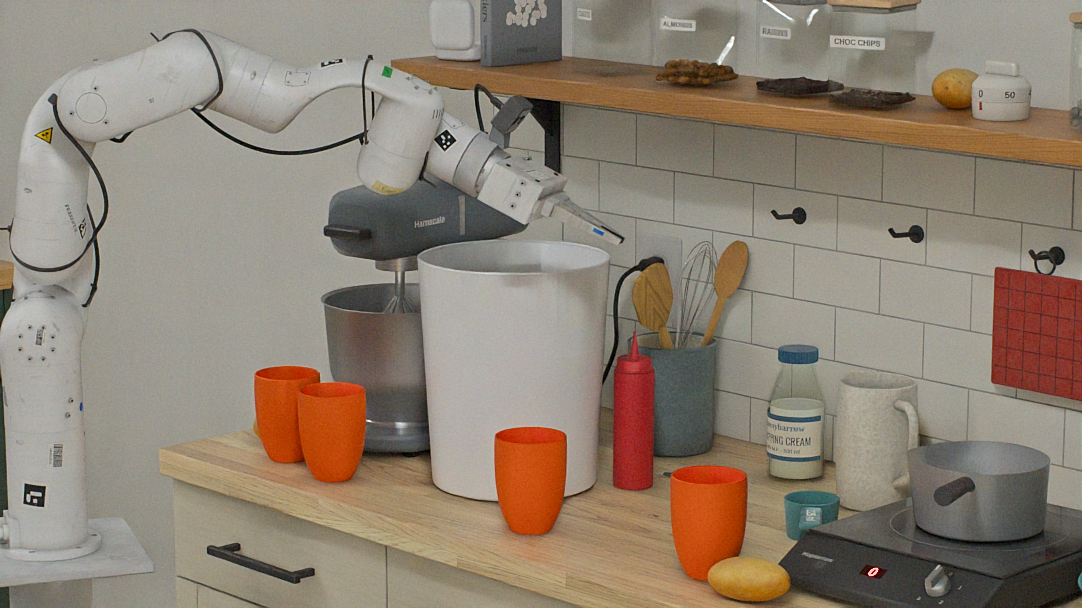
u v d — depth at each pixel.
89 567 3.231
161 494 4.856
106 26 4.785
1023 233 3.375
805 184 3.627
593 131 3.909
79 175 3.204
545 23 3.851
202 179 4.638
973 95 3.227
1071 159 3.051
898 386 3.458
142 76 3.104
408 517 3.392
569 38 3.934
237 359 4.634
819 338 3.646
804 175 3.626
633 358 3.498
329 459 3.535
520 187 3.213
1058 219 3.333
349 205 3.647
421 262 3.460
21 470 3.254
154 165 4.736
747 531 3.328
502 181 3.218
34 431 3.239
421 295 3.483
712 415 3.713
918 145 3.208
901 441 3.391
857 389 3.384
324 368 4.461
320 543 3.536
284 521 3.587
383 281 4.319
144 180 4.764
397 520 3.380
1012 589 2.954
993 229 3.408
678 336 3.761
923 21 3.458
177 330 4.752
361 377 3.678
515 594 3.267
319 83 3.170
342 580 3.513
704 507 3.090
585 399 3.468
